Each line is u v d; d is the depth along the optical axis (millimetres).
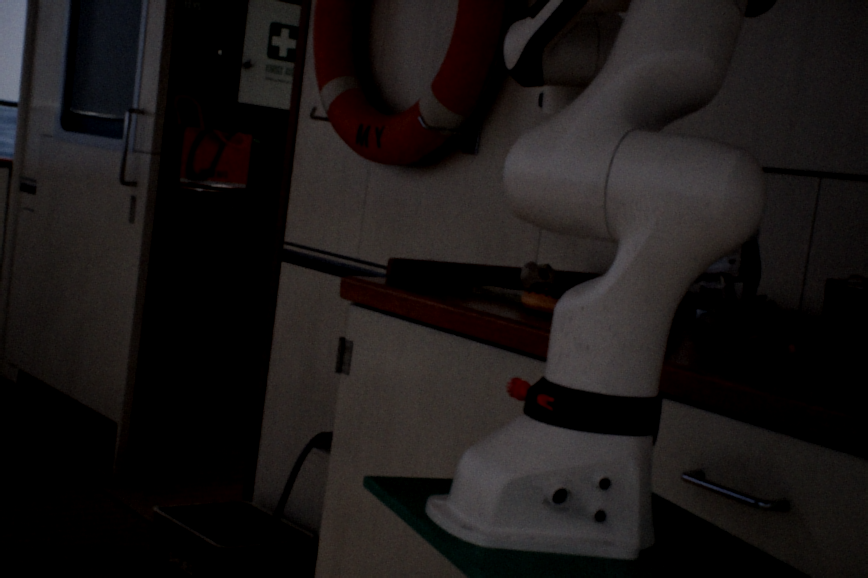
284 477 3411
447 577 1952
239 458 4678
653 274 1223
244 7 5317
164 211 4922
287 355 3431
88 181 4408
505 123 2771
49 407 4571
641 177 1217
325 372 3281
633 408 1245
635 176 1220
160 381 4990
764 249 2217
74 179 4503
